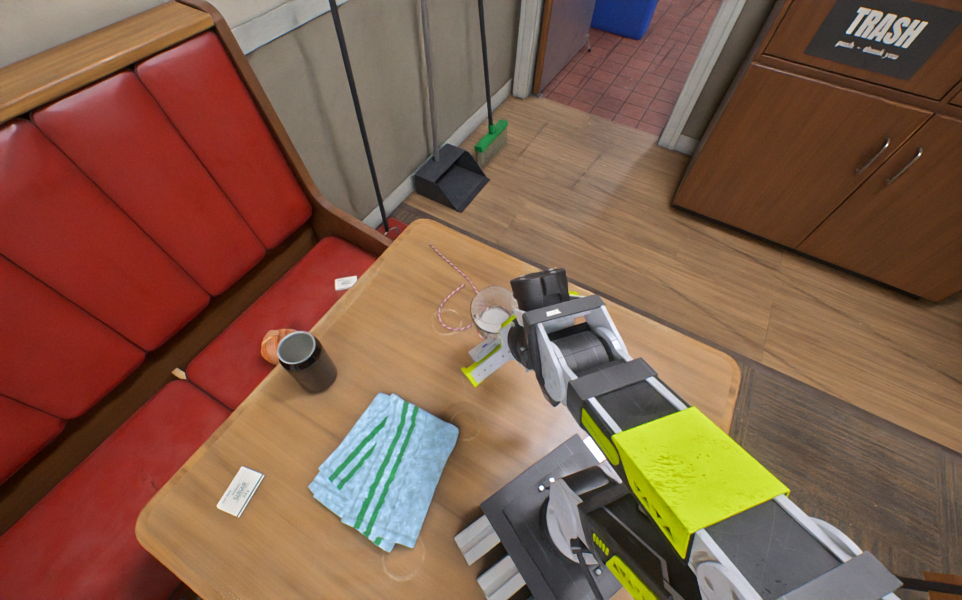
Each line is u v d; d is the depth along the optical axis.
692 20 3.326
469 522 0.604
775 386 1.557
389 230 1.733
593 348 0.362
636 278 1.823
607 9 3.041
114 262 0.836
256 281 1.239
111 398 0.993
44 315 0.775
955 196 1.423
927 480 1.386
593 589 0.431
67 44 0.748
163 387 1.007
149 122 0.813
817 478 1.376
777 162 1.627
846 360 1.632
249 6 1.014
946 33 1.177
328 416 0.683
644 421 0.291
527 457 0.658
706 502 0.230
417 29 1.591
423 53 1.687
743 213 1.850
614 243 1.935
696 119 2.181
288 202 1.147
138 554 0.802
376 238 1.200
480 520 0.570
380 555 0.577
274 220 1.130
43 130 0.702
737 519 0.223
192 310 1.023
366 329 0.777
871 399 1.543
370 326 0.781
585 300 0.388
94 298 0.837
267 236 1.138
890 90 1.323
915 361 1.641
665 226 2.010
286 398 0.697
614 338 0.369
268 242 1.150
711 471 0.247
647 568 0.294
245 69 0.936
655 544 0.323
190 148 0.906
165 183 0.868
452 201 2.043
